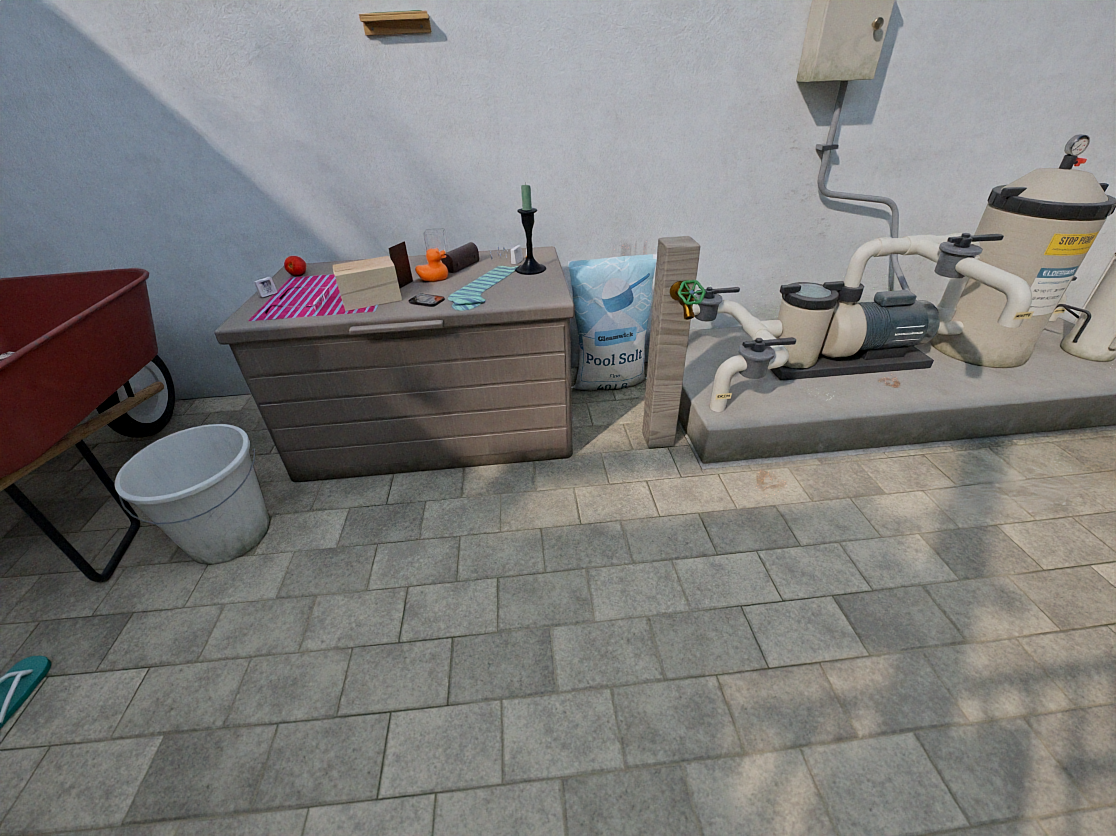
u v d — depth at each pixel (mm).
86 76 1410
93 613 1223
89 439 1831
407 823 853
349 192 1655
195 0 1340
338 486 1569
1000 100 1669
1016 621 1109
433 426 1507
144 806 883
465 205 1712
